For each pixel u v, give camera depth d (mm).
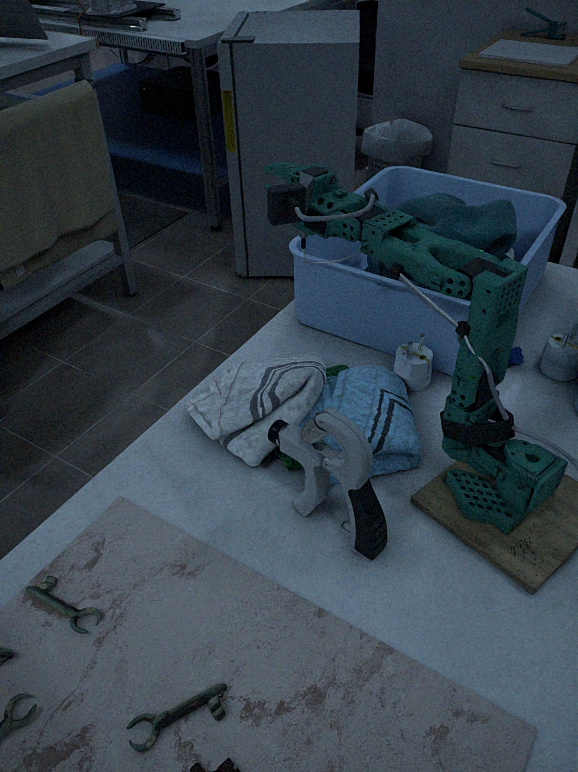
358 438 576
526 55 2182
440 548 655
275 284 2555
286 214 641
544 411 803
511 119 2231
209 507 704
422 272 597
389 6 2707
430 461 746
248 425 768
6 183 1755
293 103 2133
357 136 3760
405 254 610
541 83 2117
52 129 1817
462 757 506
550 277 1039
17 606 617
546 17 2352
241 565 644
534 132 2214
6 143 1716
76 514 702
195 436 787
